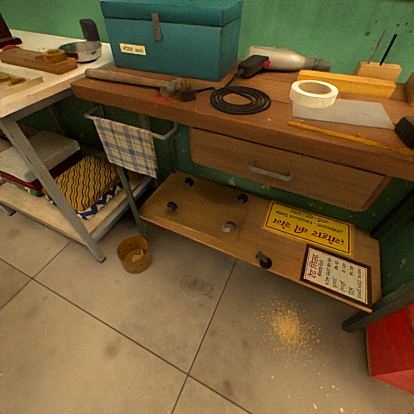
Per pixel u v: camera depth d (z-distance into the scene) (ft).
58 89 2.272
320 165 1.620
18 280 3.750
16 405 2.705
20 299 3.542
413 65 2.072
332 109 1.782
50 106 4.694
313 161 1.623
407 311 2.524
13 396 2.760
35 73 2.431
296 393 2.783
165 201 3.803
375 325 3.027
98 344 3.132
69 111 4.762
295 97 1.846
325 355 3.050
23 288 3.659
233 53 2.295
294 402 2.727
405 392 2.791
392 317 2.755
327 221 3.533
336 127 1.604
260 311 3.427
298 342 3.152
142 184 4.463
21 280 3.750
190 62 2.136
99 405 2.706
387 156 1.378
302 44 2.320
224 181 4.152
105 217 3.826
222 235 3.340
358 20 2.032
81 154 4.583
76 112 4.682
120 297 3.565
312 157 1.615
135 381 2.859
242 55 2.629
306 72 2.086
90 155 4.406
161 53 2.184
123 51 2.320
